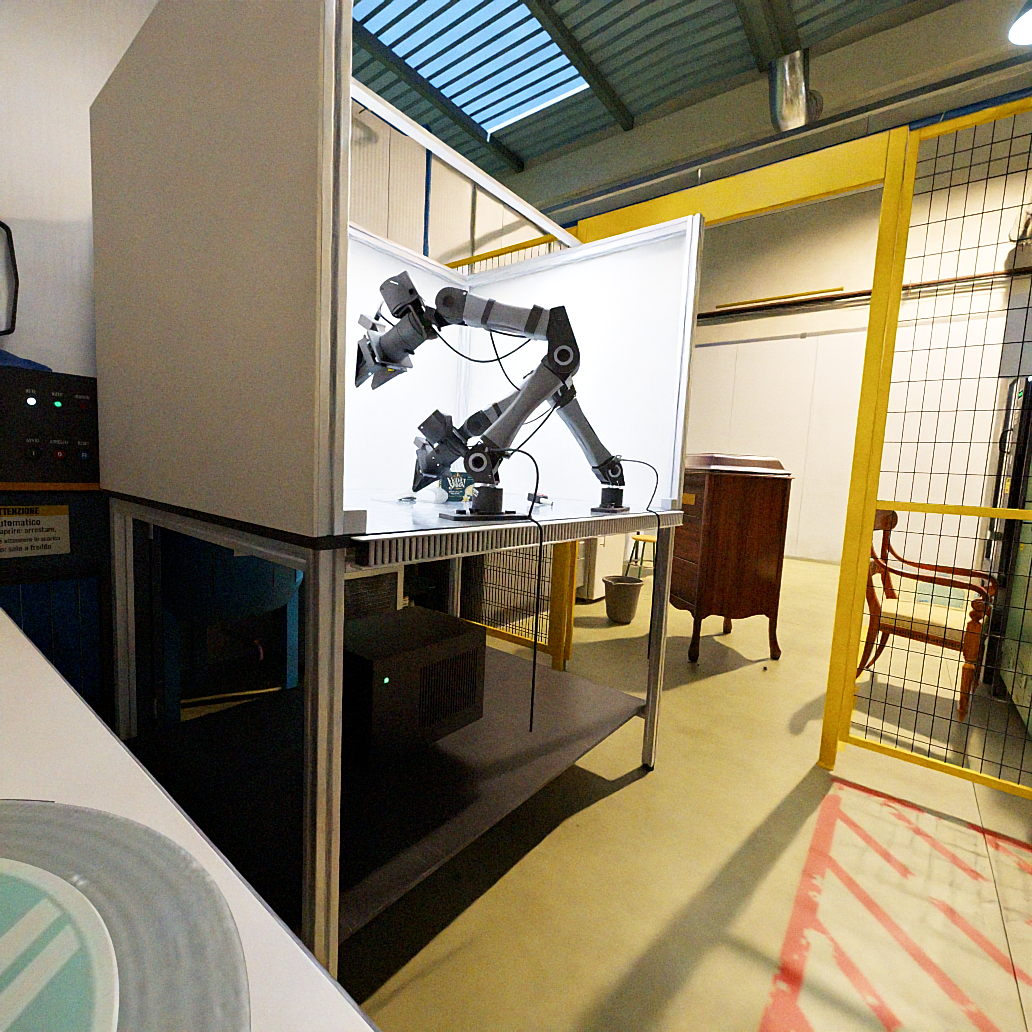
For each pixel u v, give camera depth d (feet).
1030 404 8.413
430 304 3.378
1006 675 7.843
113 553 4.398
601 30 23.611
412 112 29.526
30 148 5.728
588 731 5.135
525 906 3.928
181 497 3.204
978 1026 3.217
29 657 0.962
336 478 2.303
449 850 3.449
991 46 19.744
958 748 6.696
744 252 25.822
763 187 6.276
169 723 6.088
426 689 4.633
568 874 4.263
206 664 7.449
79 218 6.111
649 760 5.793
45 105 5.788
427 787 4.111
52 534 4.412
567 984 3.347
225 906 0.267
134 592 4.930
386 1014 3.108
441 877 4.163
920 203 21.572
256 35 2.360
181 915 0.262
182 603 5.866
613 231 7.505
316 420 2.201
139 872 0.287
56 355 6.069
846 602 5.949
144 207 3.391
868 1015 3.249
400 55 25.445
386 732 4.321
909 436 19.945
